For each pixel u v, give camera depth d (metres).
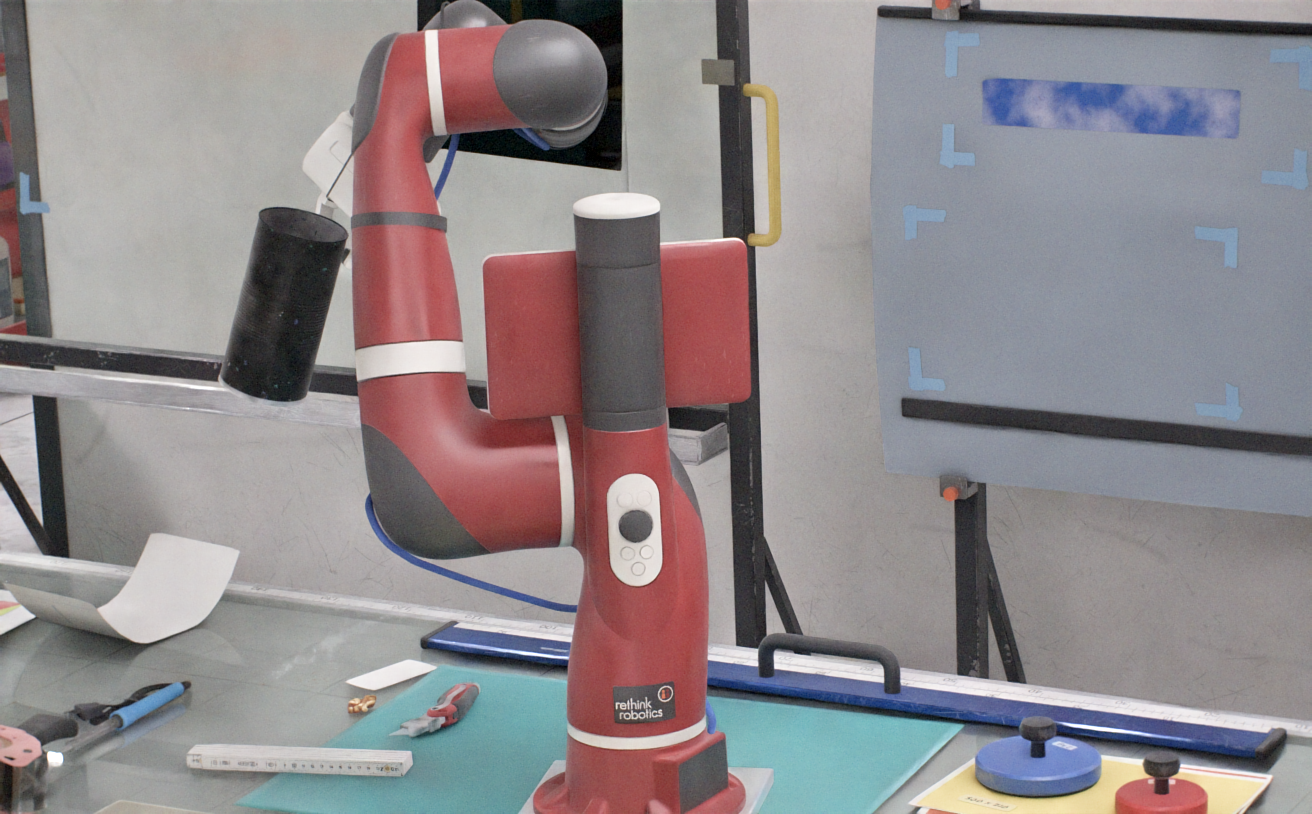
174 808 3.723
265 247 4.034
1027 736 3.694
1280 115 5.289
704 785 3.605
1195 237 5.379
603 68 3.647
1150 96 5.376
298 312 4.050
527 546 3.612
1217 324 5.397
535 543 3.606
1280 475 5.433
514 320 3.523
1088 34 5.413
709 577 6.422
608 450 3.518
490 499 3.563
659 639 3.552
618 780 3.572
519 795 3.734
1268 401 5.397
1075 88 5.429
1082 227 5.459
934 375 5.643
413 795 3.744
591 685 3.566
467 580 3.610
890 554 6.243
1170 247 5.401
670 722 3.567
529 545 3.609
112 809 3.731
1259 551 5.926
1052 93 5.446
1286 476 5.429
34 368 7.004
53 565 4.577
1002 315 5.556
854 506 6.253
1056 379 5.547
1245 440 5.429
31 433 8.785
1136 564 6.034
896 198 5.588
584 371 3.520
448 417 3.577
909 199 5.578
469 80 3.595
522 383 3.540
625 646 3.548
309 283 4.041
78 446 7.008
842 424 6.226
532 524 3.581
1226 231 5.353
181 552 4.406
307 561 6.821
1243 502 5.480
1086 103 5.423
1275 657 5.958
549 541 3.606
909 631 6.263
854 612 6.304
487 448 3.572
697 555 3.596
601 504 3.534
